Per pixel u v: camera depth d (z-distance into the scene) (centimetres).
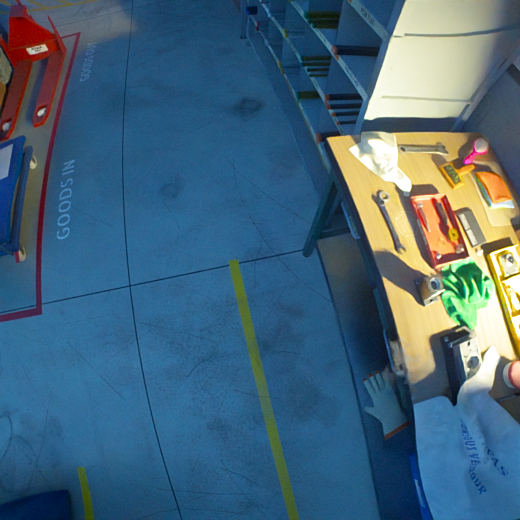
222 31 265.5
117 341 167.1
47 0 310.3
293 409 155.7
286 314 172.9
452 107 107.2
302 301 175.2
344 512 133.1
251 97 227.3
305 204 195.2
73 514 130.7
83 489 135.5
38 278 178.8
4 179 170.4
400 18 67.3
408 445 126.7
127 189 199.5
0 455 139.9
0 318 168.8
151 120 220.2
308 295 176.3
